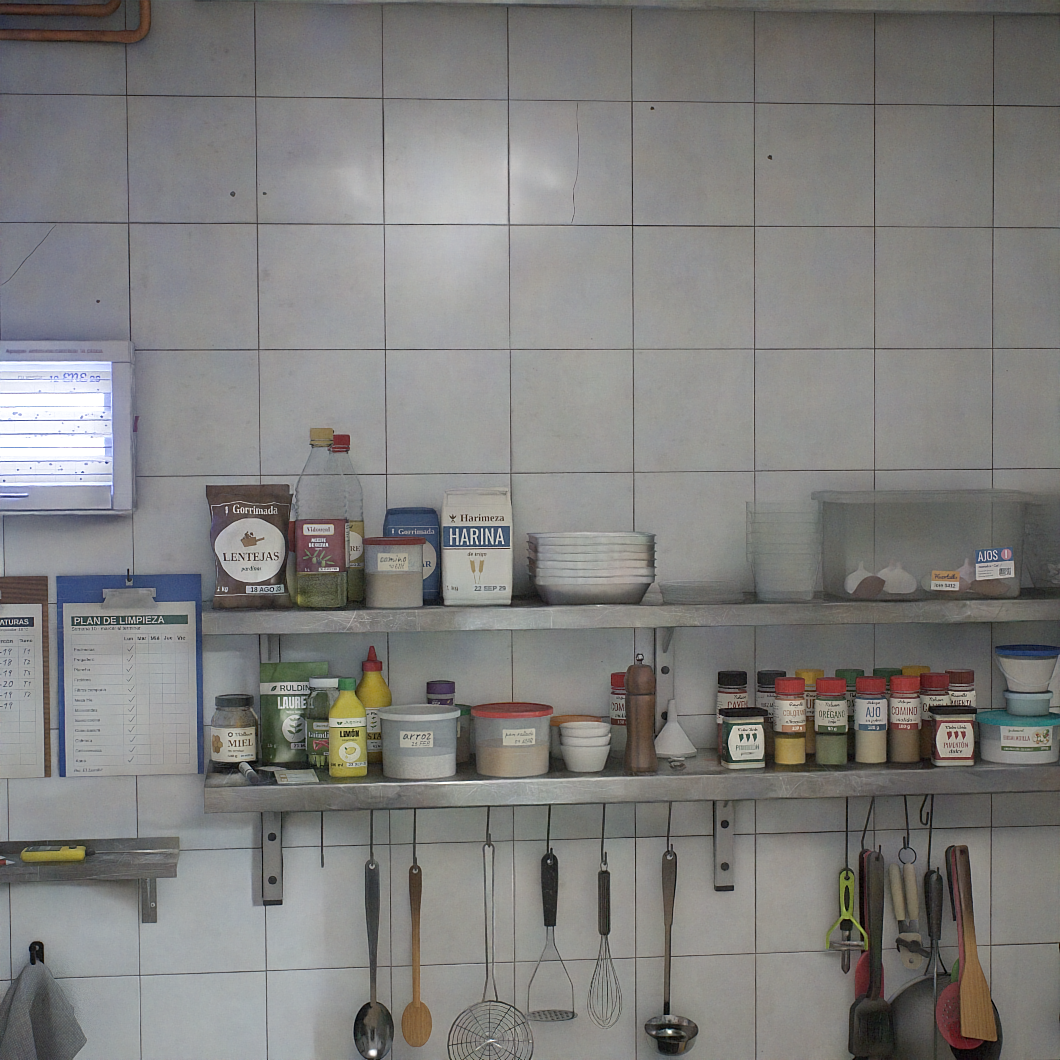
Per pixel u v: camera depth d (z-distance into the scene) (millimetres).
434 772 3269
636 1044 3589
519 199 3503
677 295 3541
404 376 3494
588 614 3293
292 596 3396
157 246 3438
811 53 3549
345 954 3524
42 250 3418
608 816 3566
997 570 3389
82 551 3446
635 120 3520
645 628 3559
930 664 3619
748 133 3543
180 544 3464
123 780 3470
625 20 3510
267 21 3443
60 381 3411
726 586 3335
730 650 3578
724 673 3474
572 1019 3574
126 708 3458
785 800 3600
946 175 3585
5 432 3403
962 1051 3524
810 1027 3622
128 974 3484
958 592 3401
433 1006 3545
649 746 3329
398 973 3536
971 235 3595
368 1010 3486
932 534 3610
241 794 3213
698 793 3294
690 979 3594
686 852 3584
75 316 3428
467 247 3497
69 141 3415
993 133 3592
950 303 3596
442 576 3318
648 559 3314
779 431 3571
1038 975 3666
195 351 3453
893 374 3589
